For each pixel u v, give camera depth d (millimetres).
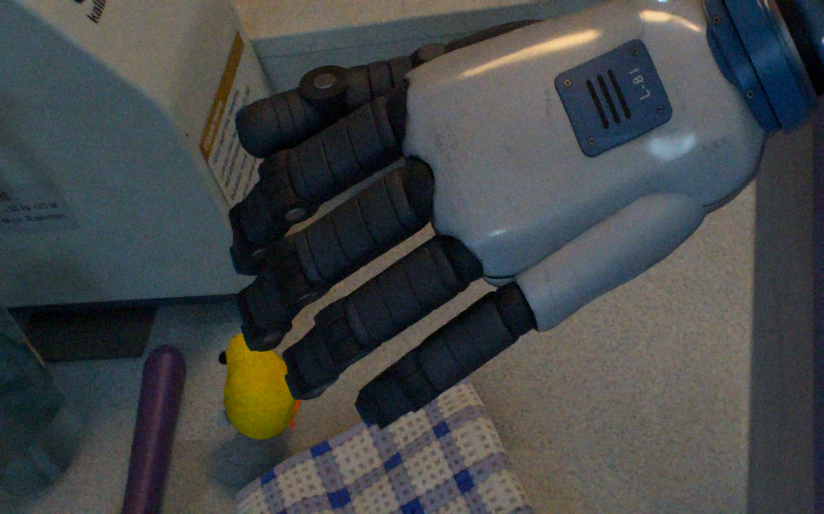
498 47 578
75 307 952
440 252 565
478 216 556
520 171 559
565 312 563
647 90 565
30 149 836
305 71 910
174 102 799
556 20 585
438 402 789
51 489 870
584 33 577
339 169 587
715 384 761
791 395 1287
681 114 562
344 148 585
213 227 855
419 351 578
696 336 784
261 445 837
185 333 913
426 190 564
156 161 822
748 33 556
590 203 560
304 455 789
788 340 1287
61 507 859
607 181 561
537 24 586
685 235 577
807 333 1514
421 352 576
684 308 798
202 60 833
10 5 754
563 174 559
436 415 780
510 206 556
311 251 585
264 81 913
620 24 575
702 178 566
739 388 755
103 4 787
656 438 753
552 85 568
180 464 849
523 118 564
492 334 565
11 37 771
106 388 906
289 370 621
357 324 579
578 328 813
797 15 557
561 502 749
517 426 787
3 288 945
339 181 592
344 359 582
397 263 575
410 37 871
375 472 771
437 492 745
